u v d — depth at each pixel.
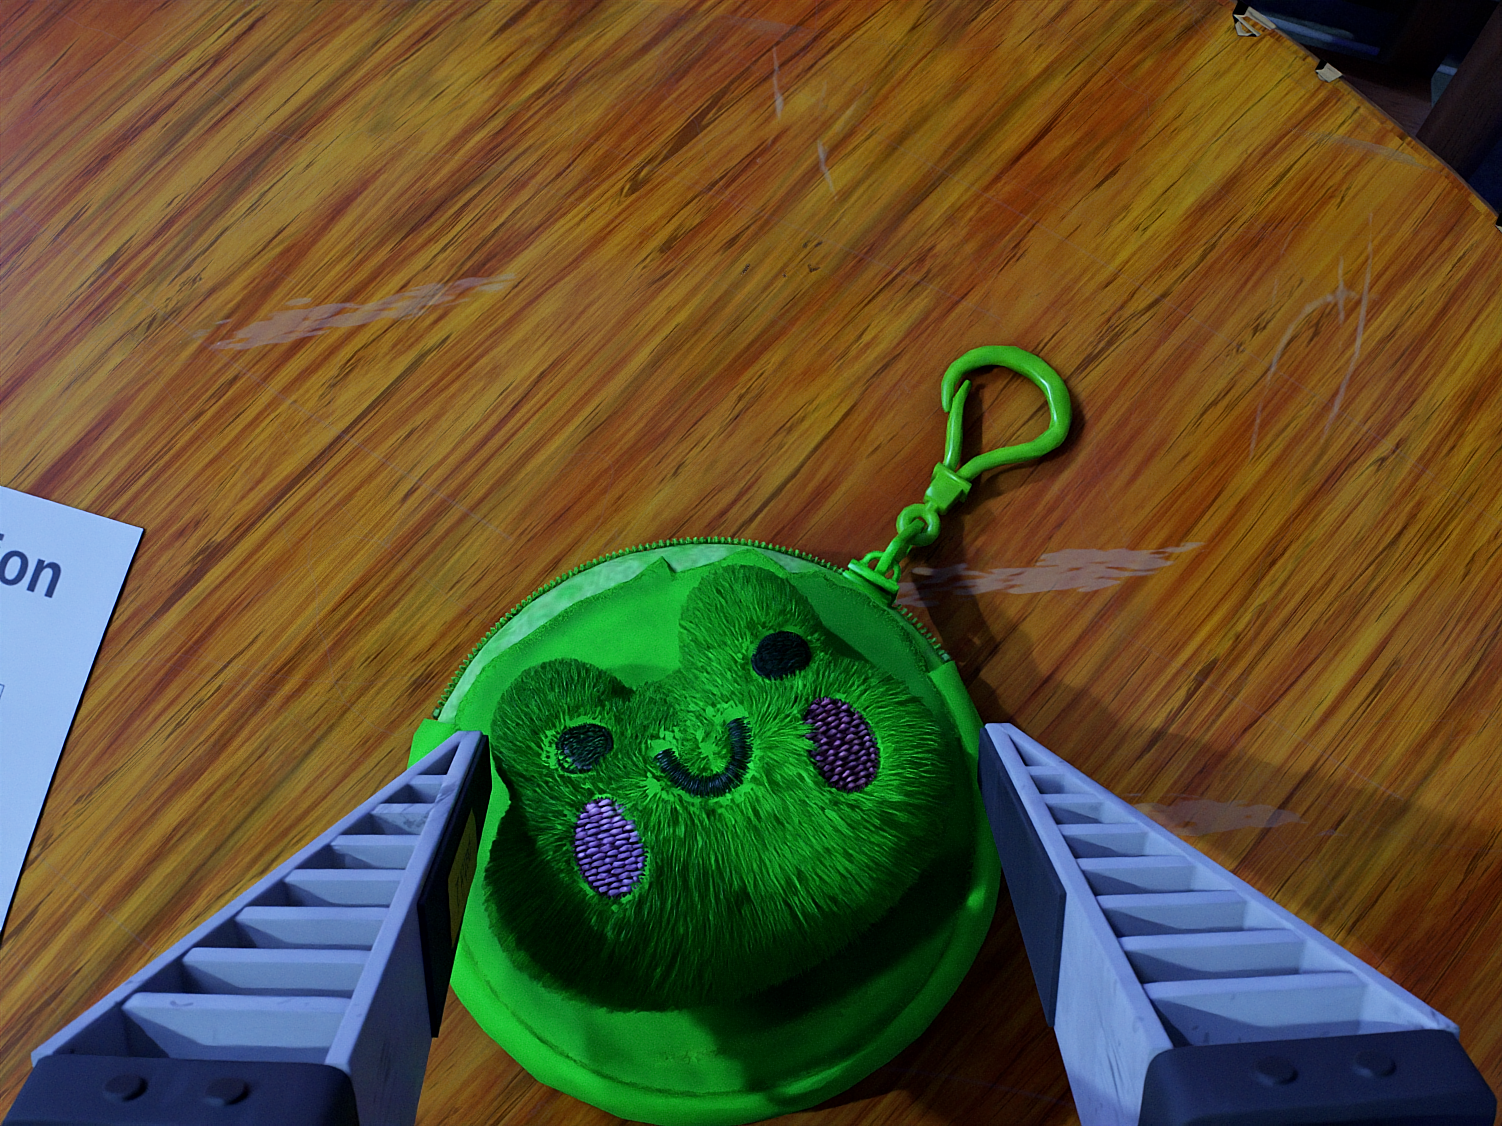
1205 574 0.319
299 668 0.313
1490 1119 0.160
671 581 0.291
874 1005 0.274
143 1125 0.154
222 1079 0.161
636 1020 0.274
